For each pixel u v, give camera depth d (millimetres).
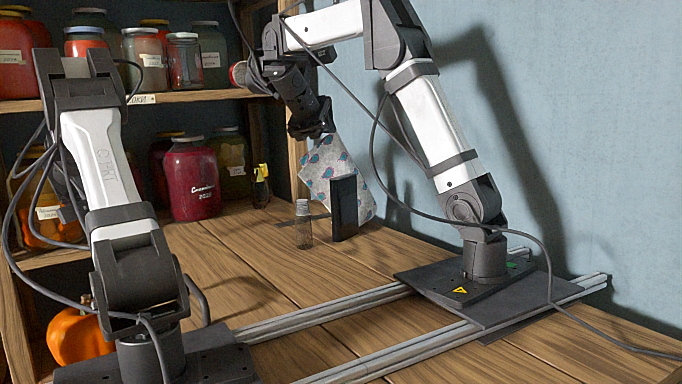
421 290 683
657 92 632
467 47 901
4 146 1368
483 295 646
